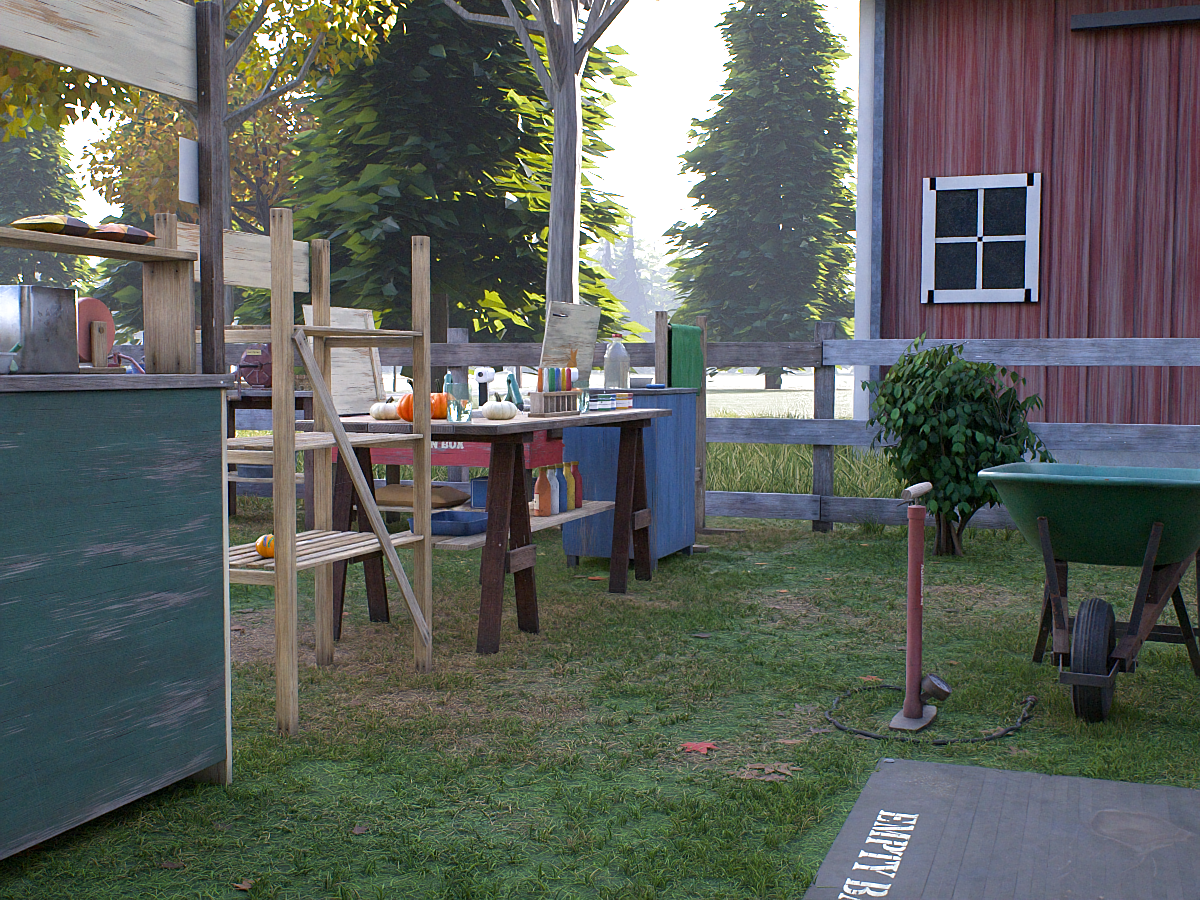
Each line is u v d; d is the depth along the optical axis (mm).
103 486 2542
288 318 3269
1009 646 4407
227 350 8705
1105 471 4234
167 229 3358
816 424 7415
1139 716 3493
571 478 5385
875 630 4654
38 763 2401
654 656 4246
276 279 3256
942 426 6153
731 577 5822
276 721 3329
